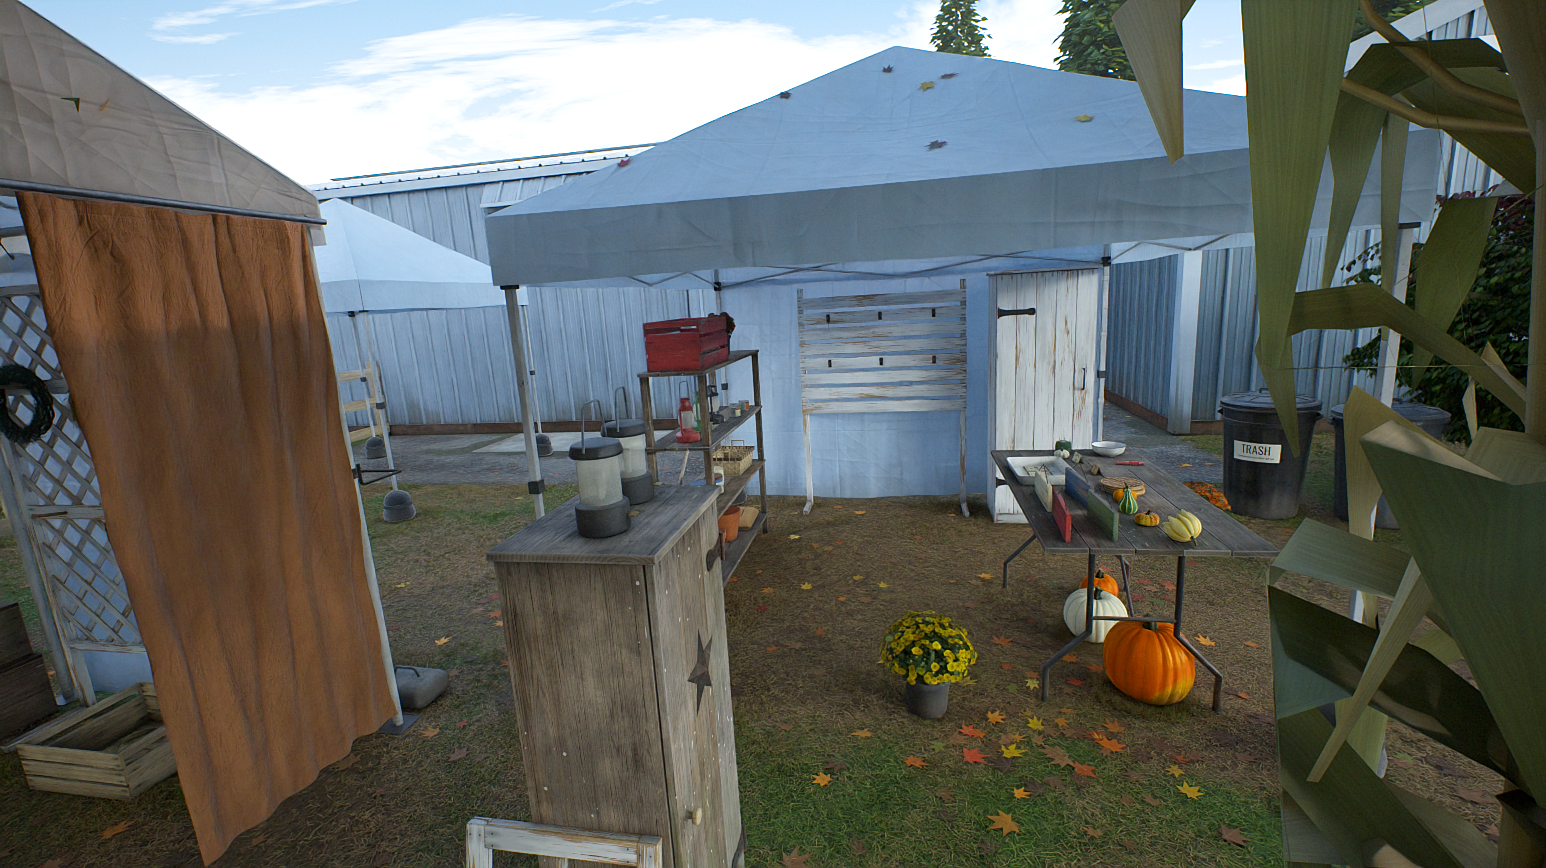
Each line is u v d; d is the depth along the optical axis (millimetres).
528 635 1334
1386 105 314
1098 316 4819
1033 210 2053
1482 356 347
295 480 2257
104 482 1729
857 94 3026
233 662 2046
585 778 1381
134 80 1840
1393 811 308
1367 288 313
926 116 2755
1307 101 159
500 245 2417
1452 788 2129
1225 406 4605
